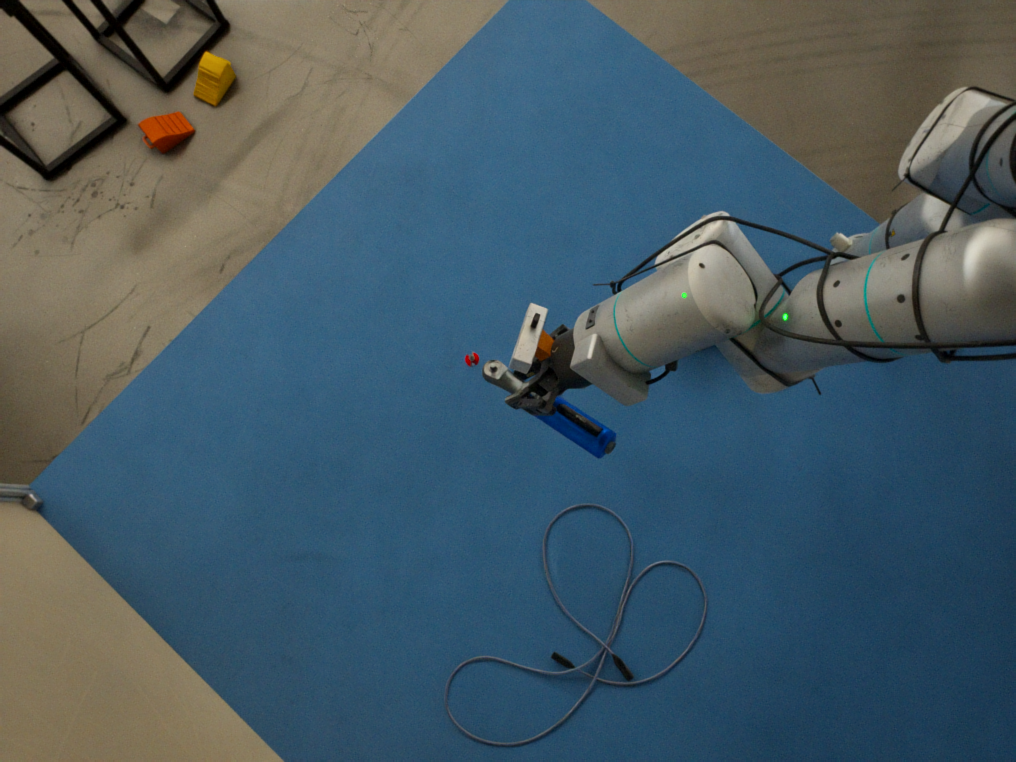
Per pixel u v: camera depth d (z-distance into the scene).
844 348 0.704
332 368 1.192
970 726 1.081
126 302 2.077
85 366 2.044
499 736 1.085
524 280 1.217
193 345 1.201
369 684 1.100
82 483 1.161
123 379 2.036
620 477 1.154
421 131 1.269
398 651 1.109
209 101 2.178
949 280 0.586
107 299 2.080
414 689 1.098
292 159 2.154
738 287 0.733
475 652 1.107
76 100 2.197
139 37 2.235
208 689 1.092
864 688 1.093
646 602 1.119
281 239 1.234
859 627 1.109
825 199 1.238
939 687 1.092
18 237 2.117
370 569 1.132
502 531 1.141
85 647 0.945
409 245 1.230
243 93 2.196
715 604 1.117
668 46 2.212
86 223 2.123
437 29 2.230
